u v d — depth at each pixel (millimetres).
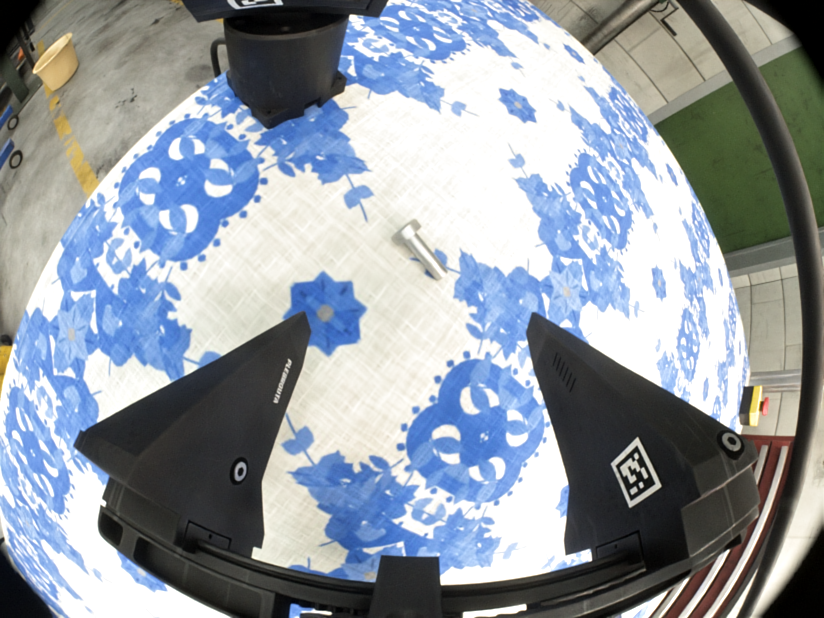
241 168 130
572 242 188
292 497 119
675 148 1016
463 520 142
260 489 74
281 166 137
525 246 174
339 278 139
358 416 134
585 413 66
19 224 453
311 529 119
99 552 67
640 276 213
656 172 262
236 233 127
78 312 94
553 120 204
